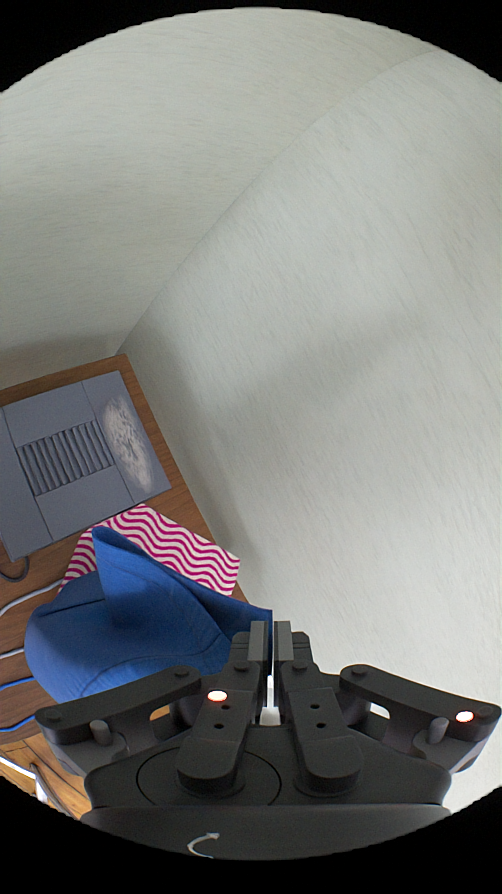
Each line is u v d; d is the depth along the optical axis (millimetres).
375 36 222
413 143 357
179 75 263
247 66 279
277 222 529
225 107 346
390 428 516
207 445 786
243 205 556
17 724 387
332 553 651
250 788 62
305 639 151
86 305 653
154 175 424
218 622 230
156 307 770
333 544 644
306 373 581
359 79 337
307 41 243
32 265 462
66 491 539
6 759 625
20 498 495
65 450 557
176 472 717
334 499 615
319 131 428
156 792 57
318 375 569
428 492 503
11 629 463
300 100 369
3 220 344
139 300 742
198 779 58
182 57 233
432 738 77
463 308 402
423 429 484
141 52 200
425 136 342
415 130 346
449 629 528
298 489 660
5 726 372
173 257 652
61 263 500
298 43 246
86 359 868
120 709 90
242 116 373
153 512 665
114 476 590
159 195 470
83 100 239
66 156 311
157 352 809
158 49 205
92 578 484
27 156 273
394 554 567
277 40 236
